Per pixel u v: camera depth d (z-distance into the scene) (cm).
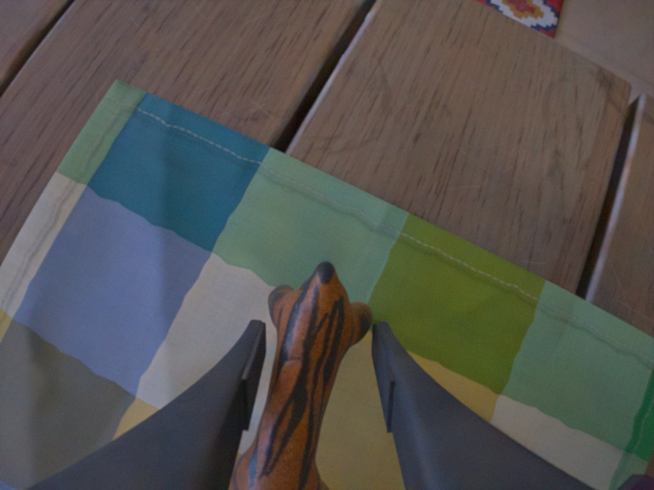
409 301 18.1
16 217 18.3
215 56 20.3
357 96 20.1
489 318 18.1
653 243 19.2
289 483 12.2
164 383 17.1
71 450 16.3
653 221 19.4
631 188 19.7
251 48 20.5
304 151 19.4
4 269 17.7
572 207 19.4
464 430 8.9
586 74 21.0
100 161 18.9
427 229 18.8
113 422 16.6
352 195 19.0
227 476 9.1
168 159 19.0
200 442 8.4
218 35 20.6
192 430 8.8
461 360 17.7
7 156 18.9
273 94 20.0
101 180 18.7
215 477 8.0
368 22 21.0
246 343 13.3
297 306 13.4
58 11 21.1
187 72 20.1
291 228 18.6
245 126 19.6
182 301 17.8
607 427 17.2
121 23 20.6
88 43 20.3
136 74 20.0
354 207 18.9
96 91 19.7
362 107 20.0
